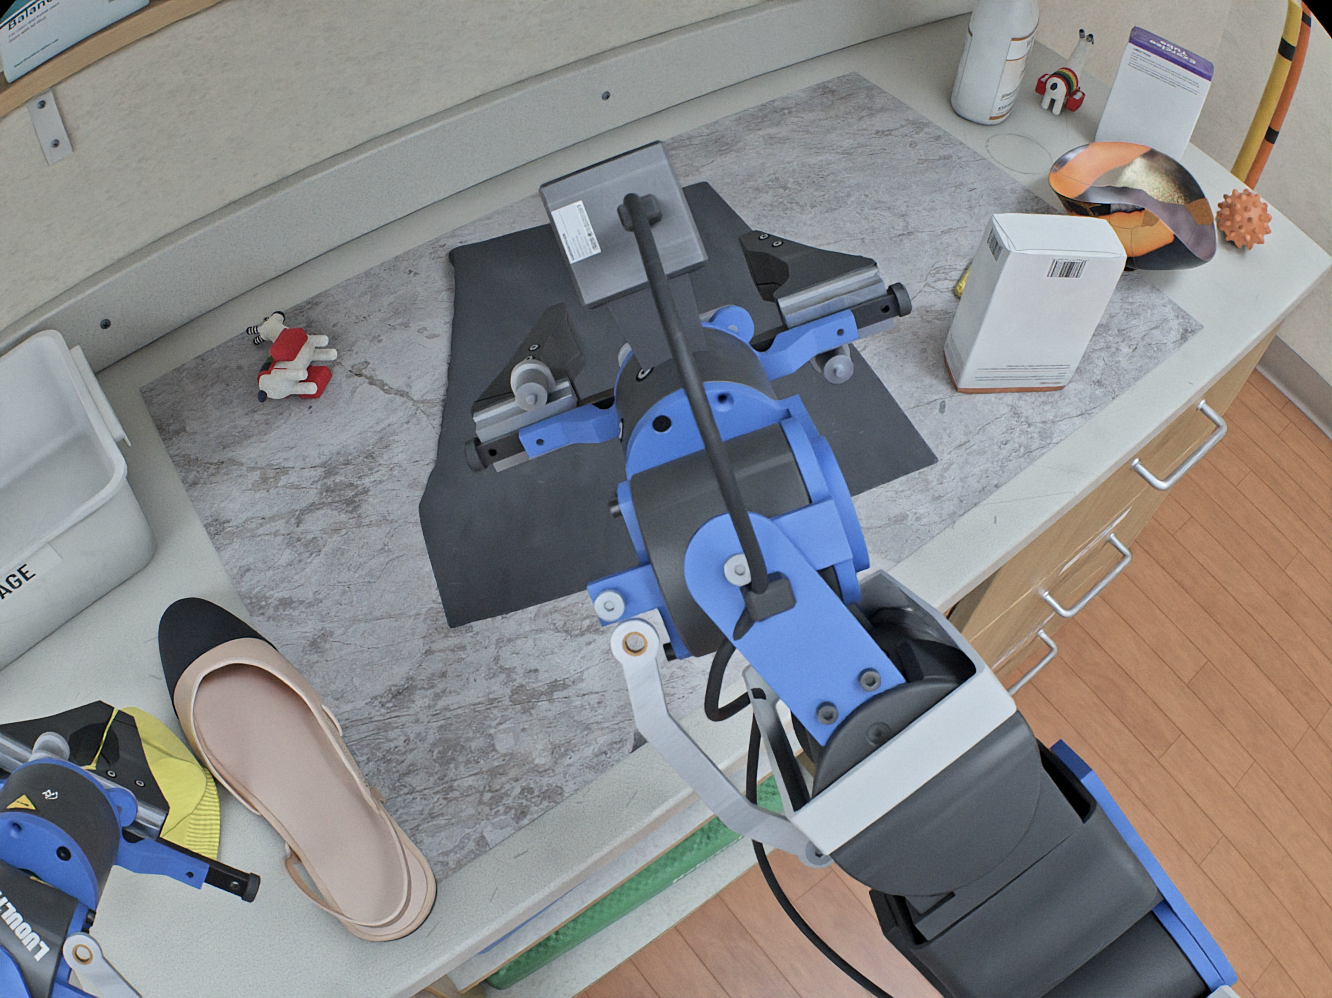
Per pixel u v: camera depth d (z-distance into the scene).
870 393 0.667
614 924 1.165
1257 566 1.623
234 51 0.576
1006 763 0.244
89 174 0.566
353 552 0.586
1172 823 1.358
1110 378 0.688
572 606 0.570
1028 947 0.262
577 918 1.112
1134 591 1.588
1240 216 0.758
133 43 0.517
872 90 0.891
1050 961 0.262
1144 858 0.278
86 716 0.402
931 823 0.248
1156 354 0.706
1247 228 0.760
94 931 0.449
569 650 0.555
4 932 0.228
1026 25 0.776
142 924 0.454
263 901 0.468
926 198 0.796
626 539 0.595
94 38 0.455
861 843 0.250
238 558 0.580
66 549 0.505
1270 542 1.655
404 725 0.526
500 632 0.559
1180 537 1.653
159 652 0.544
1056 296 0.592
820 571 0.252
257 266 0.702
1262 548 1.646
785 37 0.877
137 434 0.635
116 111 0.546
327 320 0.695
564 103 0.779
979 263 0.603
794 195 0.788
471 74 0.721
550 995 1.113
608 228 0.291
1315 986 1.184
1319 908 1.261
